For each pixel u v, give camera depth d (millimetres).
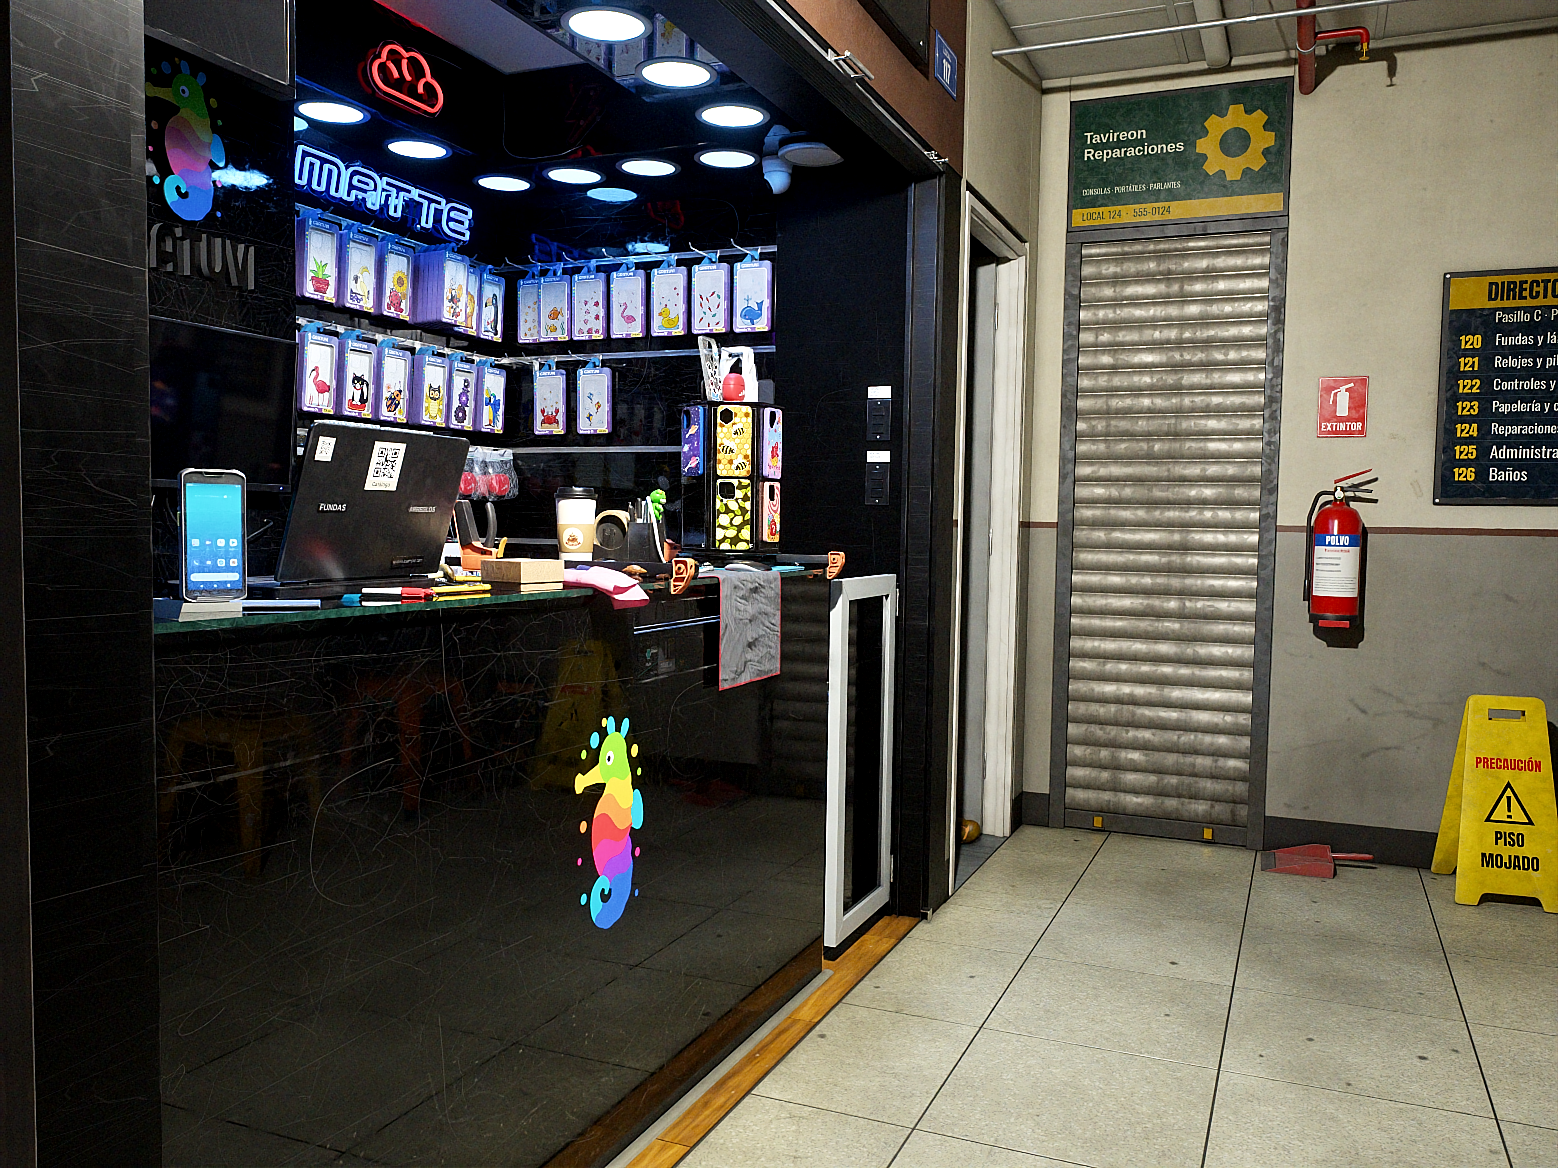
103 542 1052
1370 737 4102
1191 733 4352
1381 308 4024
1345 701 4126
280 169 2840
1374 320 4033
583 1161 2040
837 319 3494
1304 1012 2837
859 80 2712
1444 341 3944
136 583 1083
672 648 2318
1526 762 3703
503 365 3942
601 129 3475
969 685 4367
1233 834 4308
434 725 1647
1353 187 4037
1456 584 3980
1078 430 4440
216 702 1315
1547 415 3844
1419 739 4045
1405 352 4003
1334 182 4058
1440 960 3196
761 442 2781
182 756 1278
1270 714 4220
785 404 3569
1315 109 4069
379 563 1717
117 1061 1085
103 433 1048
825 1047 2607
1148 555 4369
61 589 1018
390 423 3513
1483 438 3915
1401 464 4024
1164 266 4295
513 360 3938
